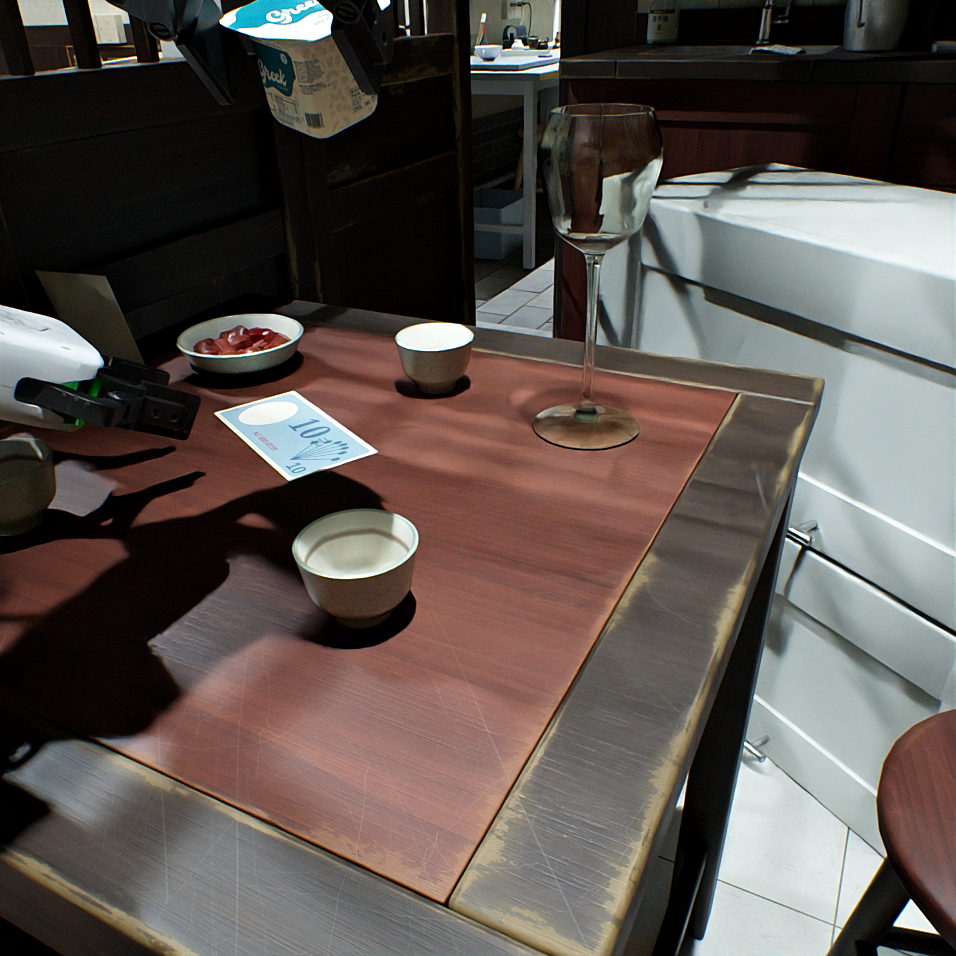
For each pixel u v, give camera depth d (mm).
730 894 1093
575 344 786
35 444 541
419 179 1405
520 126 4769
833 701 1139
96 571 492
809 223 1030
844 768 1151
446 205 1535
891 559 988
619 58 1647
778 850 1147
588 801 341
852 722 1120
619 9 2128
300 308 901
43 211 831
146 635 440
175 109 928
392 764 362
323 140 1188
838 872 1116
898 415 935
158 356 789
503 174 4549
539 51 3792
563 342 792
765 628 802
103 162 880
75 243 871
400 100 1335
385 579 411
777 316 1043
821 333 993
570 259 1884
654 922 1063
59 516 546
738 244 1057
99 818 341
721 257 1087
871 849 1145
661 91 1638
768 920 1062
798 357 1032
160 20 362
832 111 1523
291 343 725
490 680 405
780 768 1268
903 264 876
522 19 4513
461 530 519
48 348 464
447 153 1468
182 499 561
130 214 924
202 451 620
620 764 357
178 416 541
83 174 862
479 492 558
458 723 381
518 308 3167
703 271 1121
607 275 1297
